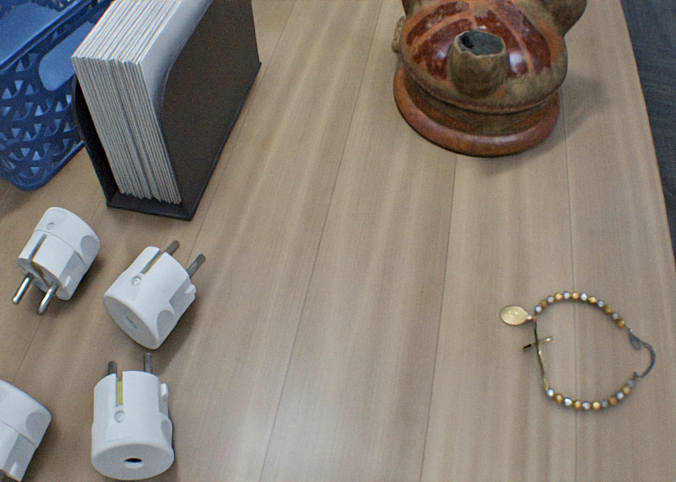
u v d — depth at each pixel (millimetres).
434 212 447
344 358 380
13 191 476
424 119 488
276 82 542
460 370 372
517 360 375
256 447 347
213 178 475
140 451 310
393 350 382
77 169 487
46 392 369
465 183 464
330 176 472
